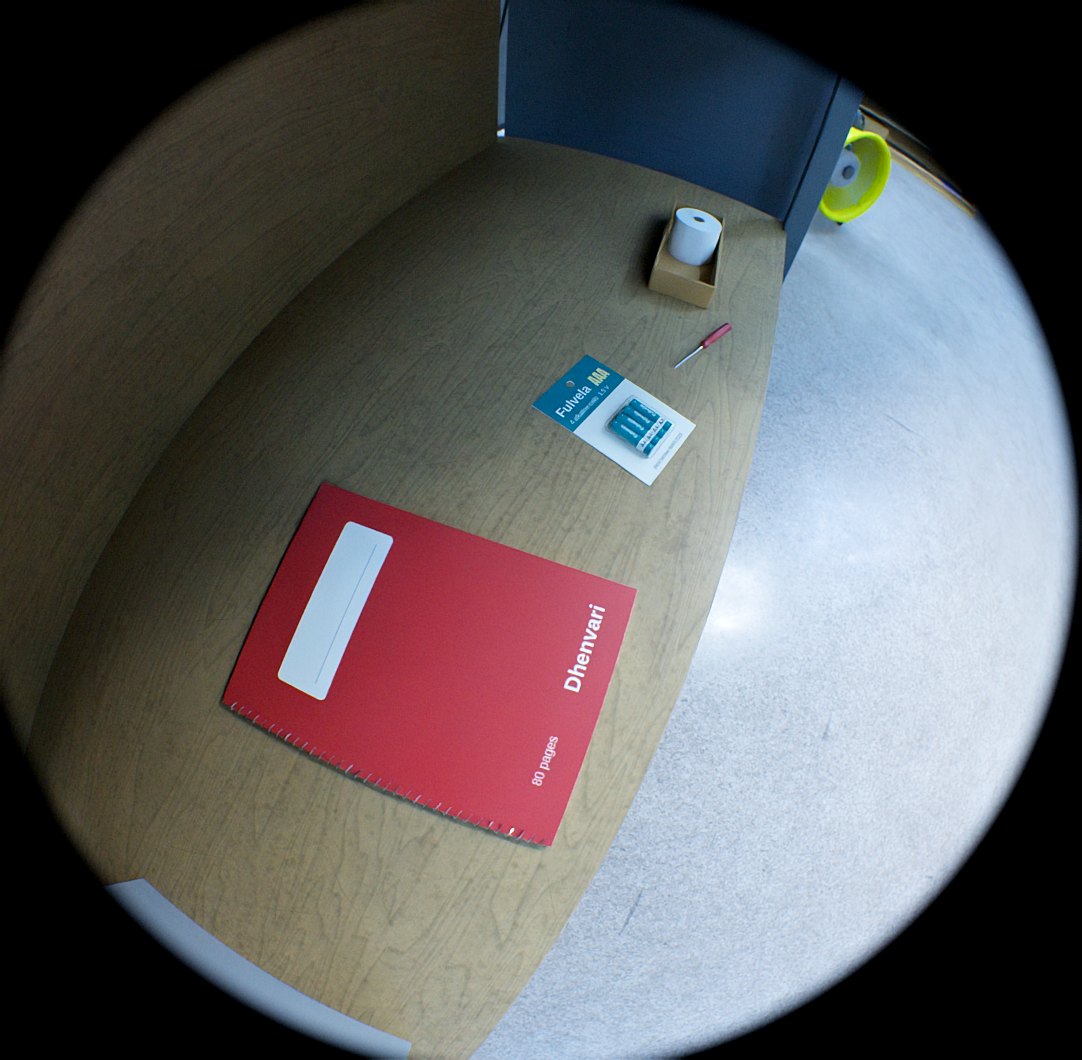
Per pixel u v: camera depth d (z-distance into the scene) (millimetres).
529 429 432
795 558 653
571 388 451
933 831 464
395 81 406
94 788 270
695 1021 367
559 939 440
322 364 459
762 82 473
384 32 324
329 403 438
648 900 463
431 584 366
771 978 390
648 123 654
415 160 550
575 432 431
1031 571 660
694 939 434
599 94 632
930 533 682
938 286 1084
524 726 327
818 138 451
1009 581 648
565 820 306
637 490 412
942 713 549
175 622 346
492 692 336
